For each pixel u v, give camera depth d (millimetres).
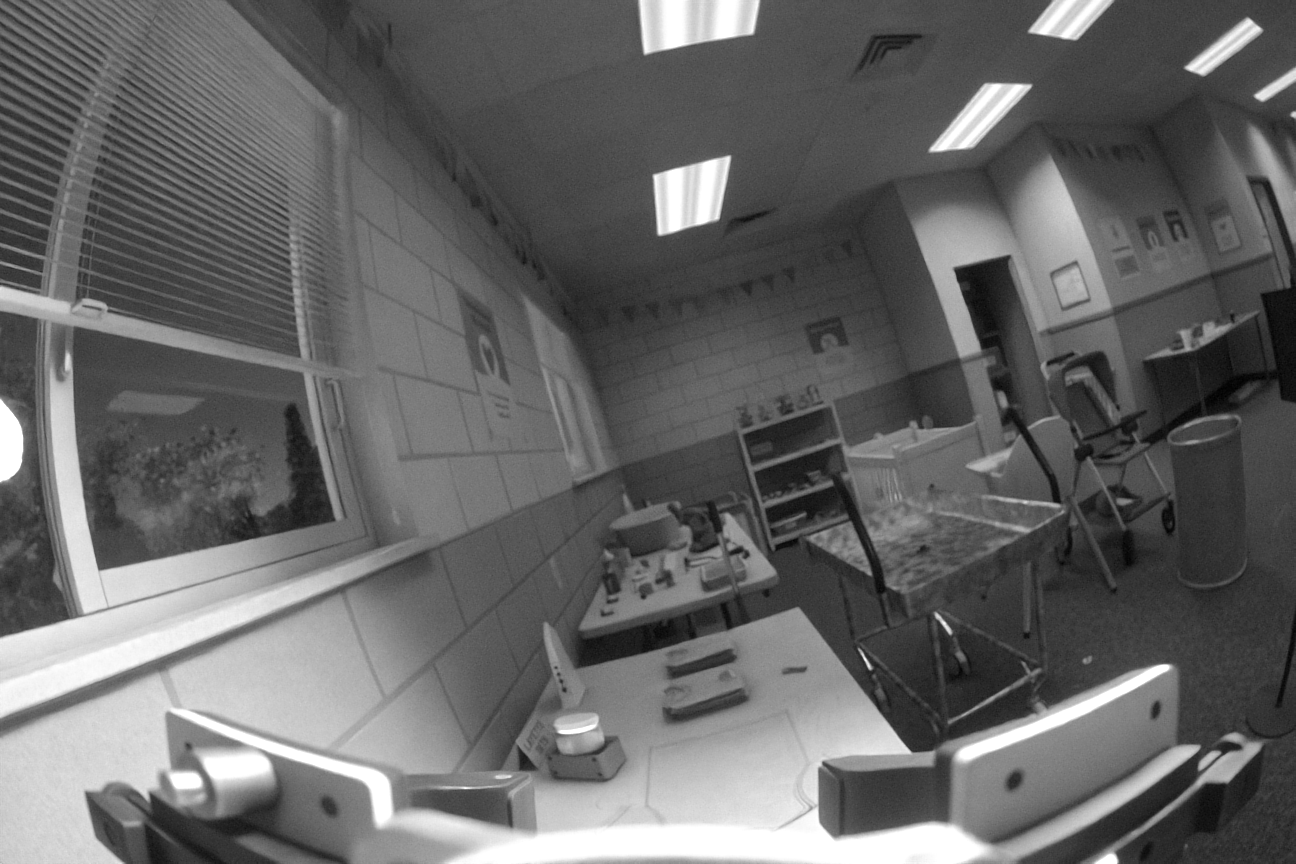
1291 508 1111
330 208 1068
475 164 2595
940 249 4350
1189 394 3197
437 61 1710
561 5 1625
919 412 5503
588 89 2261
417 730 788
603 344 5659
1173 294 3225
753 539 4481
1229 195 2486
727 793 710
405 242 1416
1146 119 3093
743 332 5605
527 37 1760
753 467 5210
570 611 2052
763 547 4493
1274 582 903
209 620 416
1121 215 3270
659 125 2776
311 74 940
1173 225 3230
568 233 3939
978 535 1565
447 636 1042
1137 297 3251
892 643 2434
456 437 1467
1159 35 1626
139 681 303
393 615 870
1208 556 1265
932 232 4357
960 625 1814
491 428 1799
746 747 835
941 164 4166
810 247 5597
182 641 363
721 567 2107
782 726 866
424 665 909
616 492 4607
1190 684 919
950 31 2091
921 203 4367
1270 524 1191
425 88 1842
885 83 2665
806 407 5371
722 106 2708
